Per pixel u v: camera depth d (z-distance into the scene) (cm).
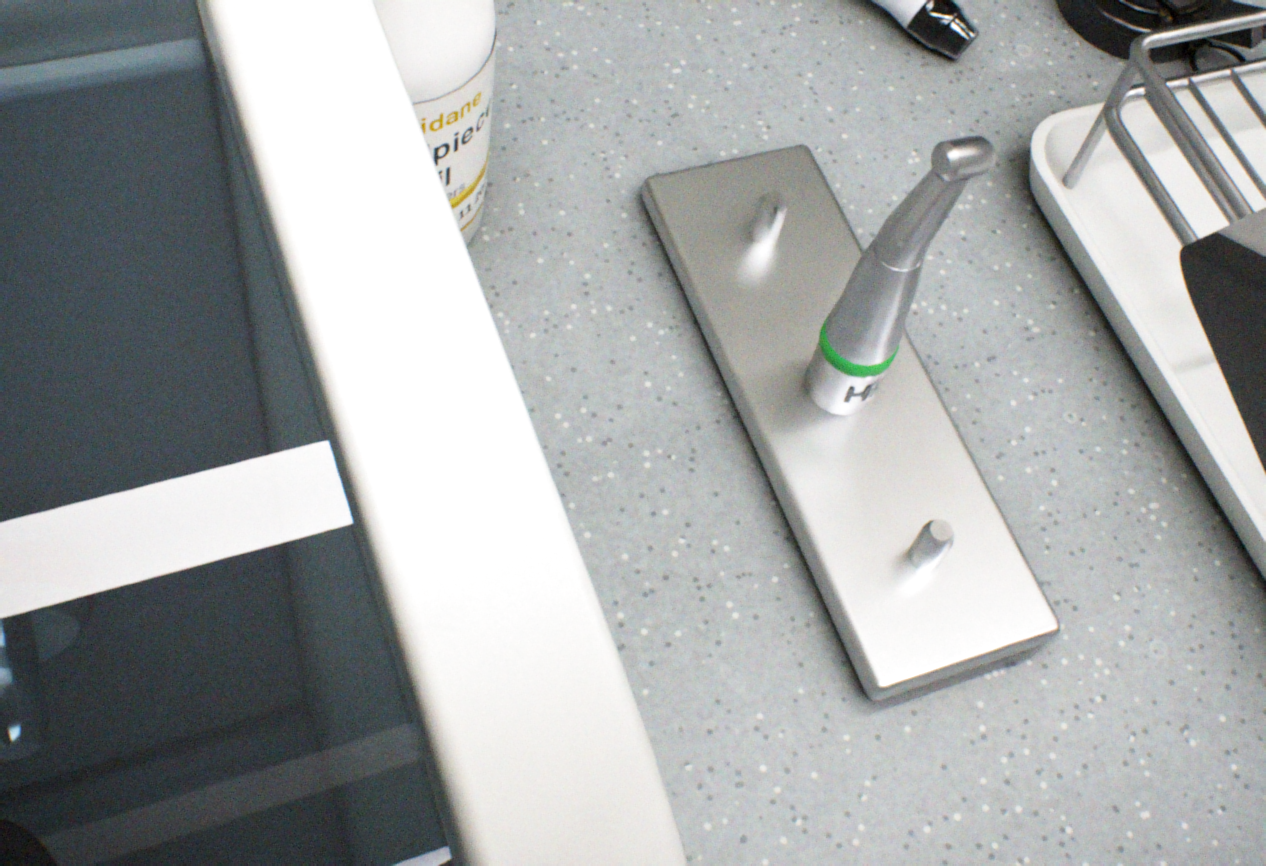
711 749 38.7
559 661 11.9
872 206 49.0
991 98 52.3
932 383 44.2
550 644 12.0
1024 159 51.1
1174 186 50.8
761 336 44.2
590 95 49.8
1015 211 49.8
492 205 46.8
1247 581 43.6
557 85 49.8
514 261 45.8
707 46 51.7
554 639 12.0
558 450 42.6
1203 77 48.1
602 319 45.1
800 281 45.5
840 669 40.3
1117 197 50.2
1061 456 44.9
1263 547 42.4
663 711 39.0
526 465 12.8
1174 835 39.2
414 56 37.7
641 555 41.2
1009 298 47.8
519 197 47.1
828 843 37.8
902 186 49.6
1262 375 7.6
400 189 14.2
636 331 45.1
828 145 50.1
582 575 12.4
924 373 44.3
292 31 15.0
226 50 14.8
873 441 42.8
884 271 38.2
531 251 46.1
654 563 41.2
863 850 37.8
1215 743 40.8
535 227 46.6
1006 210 49.7
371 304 13.4
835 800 38.4
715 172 47.2
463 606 12.1
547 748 11.6
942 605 40.4
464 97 39.6
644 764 11.7
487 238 46.1
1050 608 40.9
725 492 42.7
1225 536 44.3
